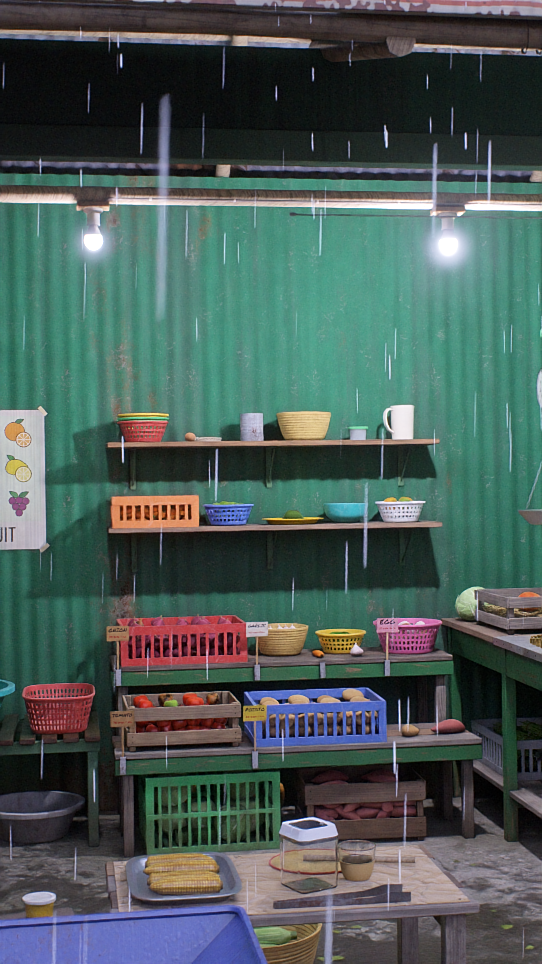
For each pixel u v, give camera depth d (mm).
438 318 6152
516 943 4149
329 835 3052
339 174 6262
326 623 6072
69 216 5907
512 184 6211
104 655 5926
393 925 4335
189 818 5205
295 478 6048
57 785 5888
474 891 4681
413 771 5522
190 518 5743
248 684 6012
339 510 5864
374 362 6106
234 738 5242
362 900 2945
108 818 5788
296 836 3032
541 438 6216
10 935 2547
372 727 5302
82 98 3439
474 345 6172
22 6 2667
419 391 6142
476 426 6171
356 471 6096
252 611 6022
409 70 3565
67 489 5905
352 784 5308
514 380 6207
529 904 4528
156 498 5680
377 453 6104
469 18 2823
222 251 6006
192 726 5241
